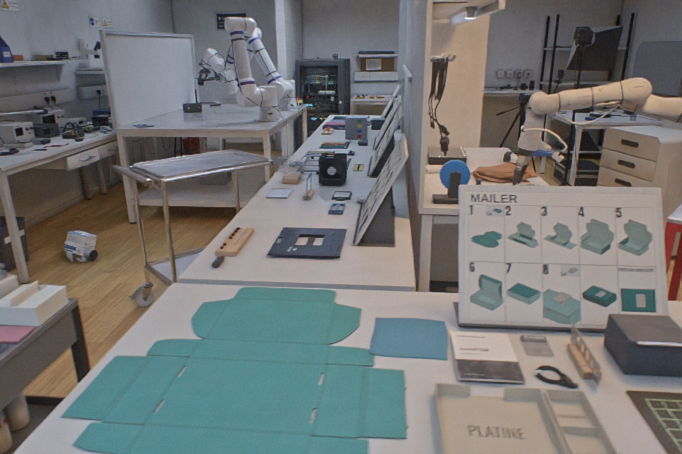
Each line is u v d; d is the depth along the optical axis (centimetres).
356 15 703.8
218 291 135.3
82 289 332.5
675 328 101.0
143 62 475.1
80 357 146.6
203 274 145.6
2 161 331.5
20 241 333.7
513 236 118.0
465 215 119.8
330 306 126.3
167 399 93.4
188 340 112.2
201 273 146.3
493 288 116.6
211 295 133.2
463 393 93.4
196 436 84.4
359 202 208.8
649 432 84.7
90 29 533.8
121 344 111.5
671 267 356.1
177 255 316.8
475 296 116.7
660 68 514.8
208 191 466.5
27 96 435.3
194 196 451.2
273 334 114.2
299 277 143.1
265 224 186.3
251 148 777.2
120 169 274.0
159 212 487.4
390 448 81.9
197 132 422.2
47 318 132.5
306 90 716.7
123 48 439.6
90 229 443.3
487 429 85.3
